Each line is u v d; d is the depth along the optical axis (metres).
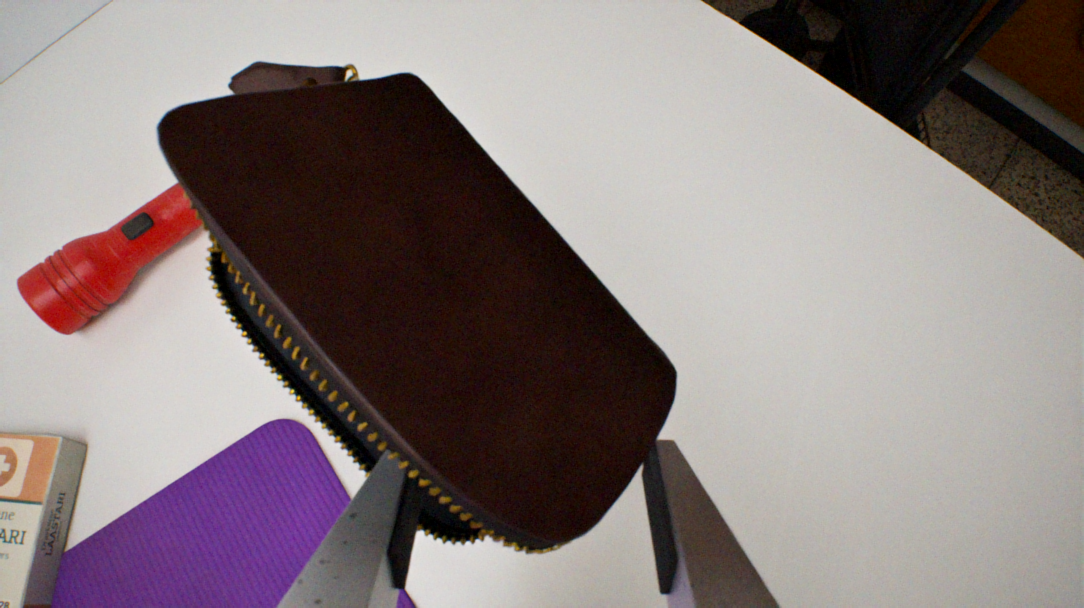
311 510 0.341
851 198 0.425
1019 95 1.358
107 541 0.331
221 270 0.167
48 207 0.412
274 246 0.107
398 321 0.115
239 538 0.334
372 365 0.108
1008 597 0.331
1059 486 0.354
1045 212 1.353
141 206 0.377
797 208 0.421
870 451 0.361
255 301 0.110
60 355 0.374
